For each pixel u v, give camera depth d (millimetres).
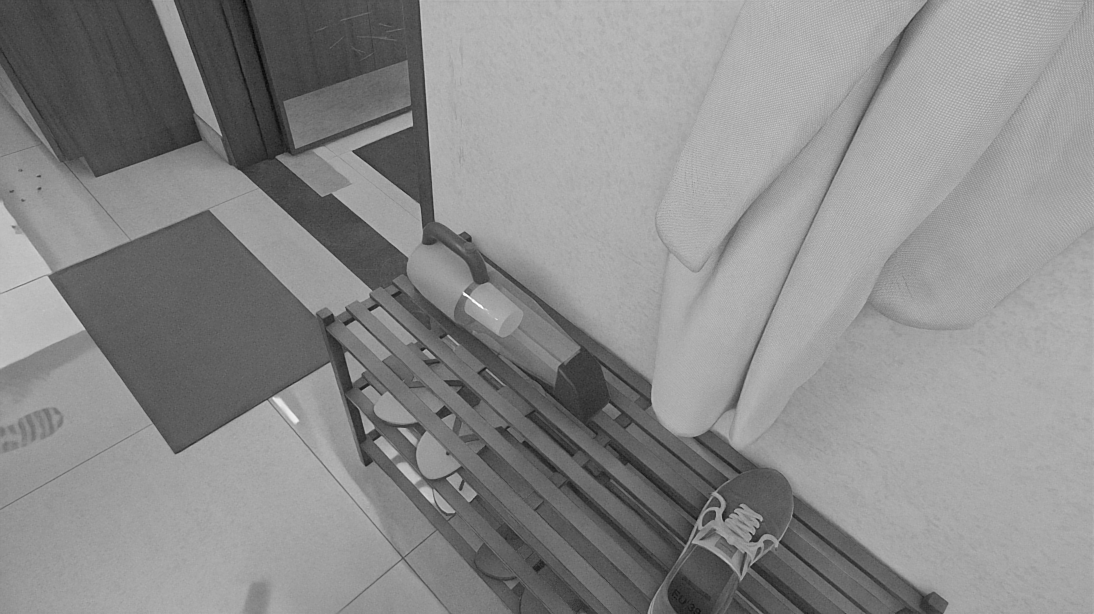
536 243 1007
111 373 1436
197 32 1638
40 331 1496
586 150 815
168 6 1649
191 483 1280
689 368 669
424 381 925
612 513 813
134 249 1692
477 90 911
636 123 732
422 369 939
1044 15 312
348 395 1117
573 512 810
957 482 674
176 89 1891
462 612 1161
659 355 736
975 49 331
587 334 1039
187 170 1938
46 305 1549
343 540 1230
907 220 416
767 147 447
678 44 639
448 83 952
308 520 1250
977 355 585
